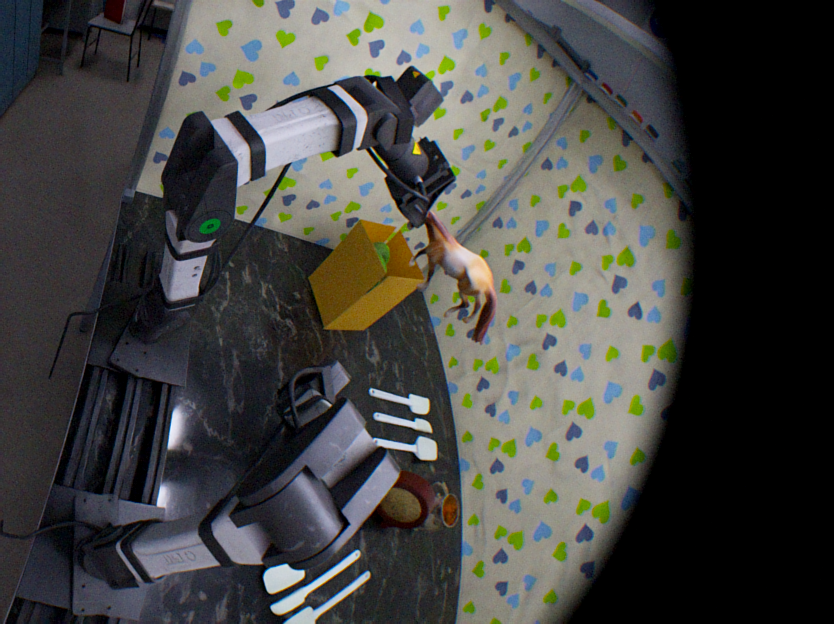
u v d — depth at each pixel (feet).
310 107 1.073
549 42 0.759
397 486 1.290
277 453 0.812
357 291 2.109
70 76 10.341
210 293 2.658
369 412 1.933
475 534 0.930
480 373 1.602
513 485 0.826
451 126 1.703
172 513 1.666
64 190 7.163
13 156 7.773
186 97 2.557
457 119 1.641
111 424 2.035
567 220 0.939
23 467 4.019
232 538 0.735
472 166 1.770
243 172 1.155
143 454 1.909
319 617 1.061
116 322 2.362
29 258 6.090
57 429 4.347
